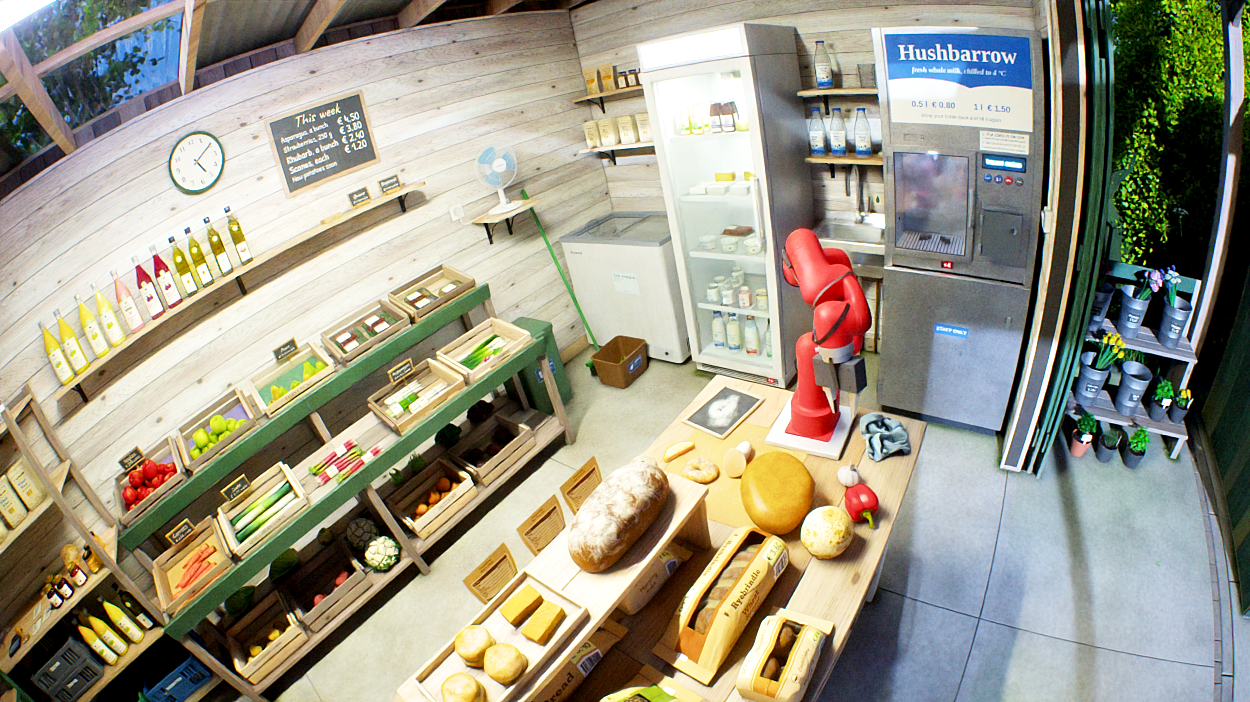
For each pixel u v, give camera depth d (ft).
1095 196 3.950
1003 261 5.604
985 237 5.394
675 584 3.328
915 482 6.716
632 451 8.723
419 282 8.224
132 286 4.517
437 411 6.721
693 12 8.255
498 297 10.031
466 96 8.410
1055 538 5.076
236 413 5.815
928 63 4.942
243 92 5.235
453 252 8.986
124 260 4.347
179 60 4.139
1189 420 5.533
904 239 6.867
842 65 7.278
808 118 8.232
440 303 7.659
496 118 9.061
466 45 8.089
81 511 3.912
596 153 11.417
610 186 11.888
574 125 10.692
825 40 7.195
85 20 4.682
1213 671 2.334
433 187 8.354
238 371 6.106
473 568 6.981
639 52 7.219
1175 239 6.458
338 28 6.472
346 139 6.809
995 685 3.844
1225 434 4.428
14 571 2.654
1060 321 4.936
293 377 6.470
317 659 5.607
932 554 5.608
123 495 3.992
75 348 3.650
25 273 2.990
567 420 8.972
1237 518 3.486
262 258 5.758
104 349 4.044
